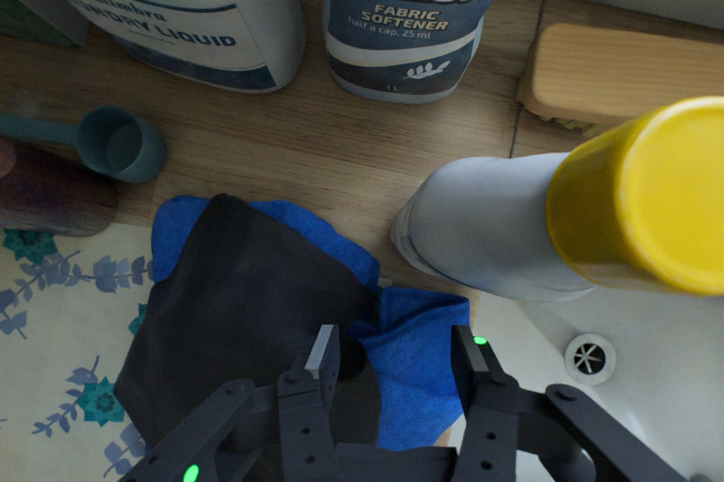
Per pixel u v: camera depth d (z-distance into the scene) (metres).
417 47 0.221
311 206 0.302
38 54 0.303
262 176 0.302
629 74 0.258
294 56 0.278
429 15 0.191
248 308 0.241
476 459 0.078
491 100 0.304
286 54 0.264
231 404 0.106
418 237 0.153
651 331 0.562
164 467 0.085
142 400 0.274
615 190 0.065
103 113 0.274
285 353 0.229
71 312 0.298
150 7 0.200
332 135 0.303
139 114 0.302
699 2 0.281
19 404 0.296
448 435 0.299
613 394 0.560
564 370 0.560
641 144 0.065
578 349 0.594
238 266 0.252
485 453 0.079
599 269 0.078
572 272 0.098
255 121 0.303
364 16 0.201
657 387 0.560
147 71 0.303
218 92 0.303
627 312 0.562
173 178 0.301
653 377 0.561
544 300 0.147
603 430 0.091
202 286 0.245
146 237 0.300
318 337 0.146
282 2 0.227
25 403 0.296
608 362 0.559
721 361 0.561
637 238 0.065
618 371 0.561
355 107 0.303
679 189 0.065
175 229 0.277
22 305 0.298
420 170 0.302
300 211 0.280
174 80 0.303
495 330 0.561
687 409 0.560
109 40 0.303
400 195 0.302
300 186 0.302
